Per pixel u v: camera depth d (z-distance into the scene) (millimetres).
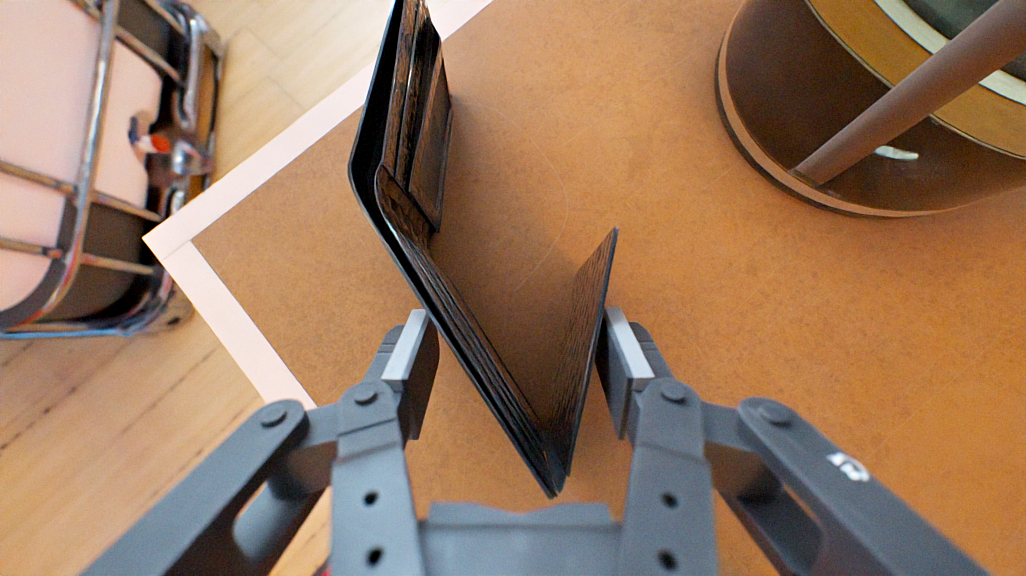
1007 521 168
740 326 186
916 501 170
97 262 876
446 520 64
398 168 137
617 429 104
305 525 1010
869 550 59
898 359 181
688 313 188
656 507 59
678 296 190
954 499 170
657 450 68
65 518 1041
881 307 185
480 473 179
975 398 177
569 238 198
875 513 63
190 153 1160
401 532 56
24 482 1062
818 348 183
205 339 1113
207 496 68
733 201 198
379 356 110
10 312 799
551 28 221
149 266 1055
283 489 85
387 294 196
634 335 116
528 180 204
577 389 117
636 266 194
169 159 1124
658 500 60
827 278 189
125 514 1035
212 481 70
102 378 1104
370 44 1273
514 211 202
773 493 82
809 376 181
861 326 184
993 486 170
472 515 65
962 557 58
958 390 177
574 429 107
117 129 954
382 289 197
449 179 206
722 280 190
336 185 209
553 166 205
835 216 194
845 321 185
